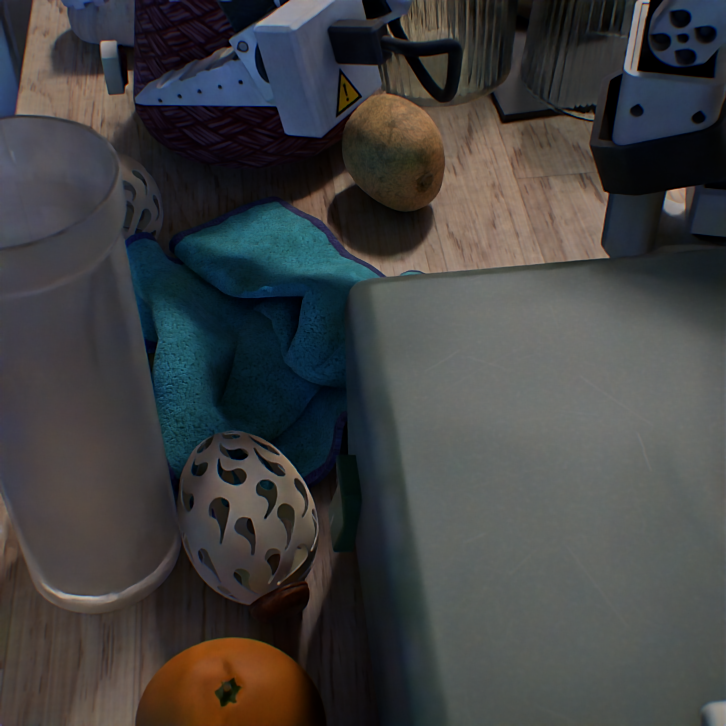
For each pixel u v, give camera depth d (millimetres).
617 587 256
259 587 360
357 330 319
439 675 242
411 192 504
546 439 286
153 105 531
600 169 429
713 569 259
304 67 348
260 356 437
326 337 423
